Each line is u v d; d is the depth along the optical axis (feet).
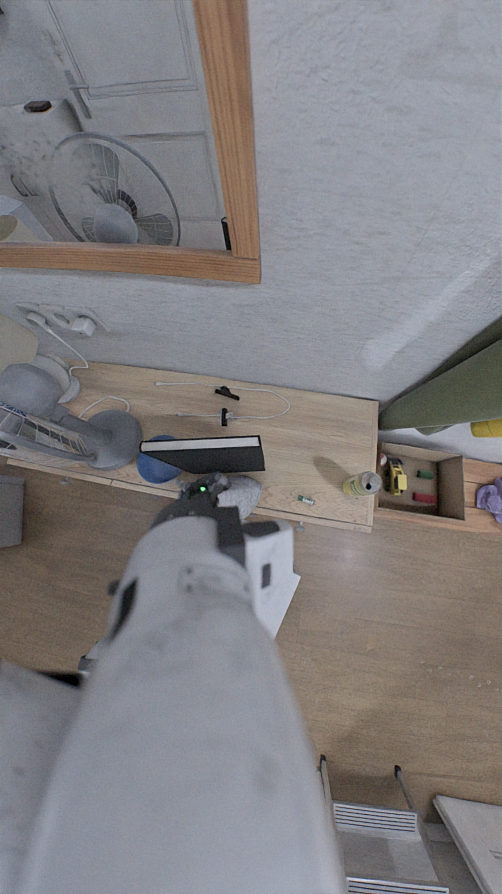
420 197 0.857
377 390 2.286
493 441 2.905
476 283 1.129
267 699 0.228
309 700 3.876
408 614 4.226
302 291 1.384
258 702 0.219
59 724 0.271
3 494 4.491
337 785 3.490
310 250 1.145
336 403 2.418
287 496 2.166
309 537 4.650
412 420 1.915
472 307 1.260
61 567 4.544
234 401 2.443
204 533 0.507
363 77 0.599
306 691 3.917
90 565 4.553
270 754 0.183
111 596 4.392
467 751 3.558
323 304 1.447
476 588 4.312
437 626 4.153
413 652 4.045
